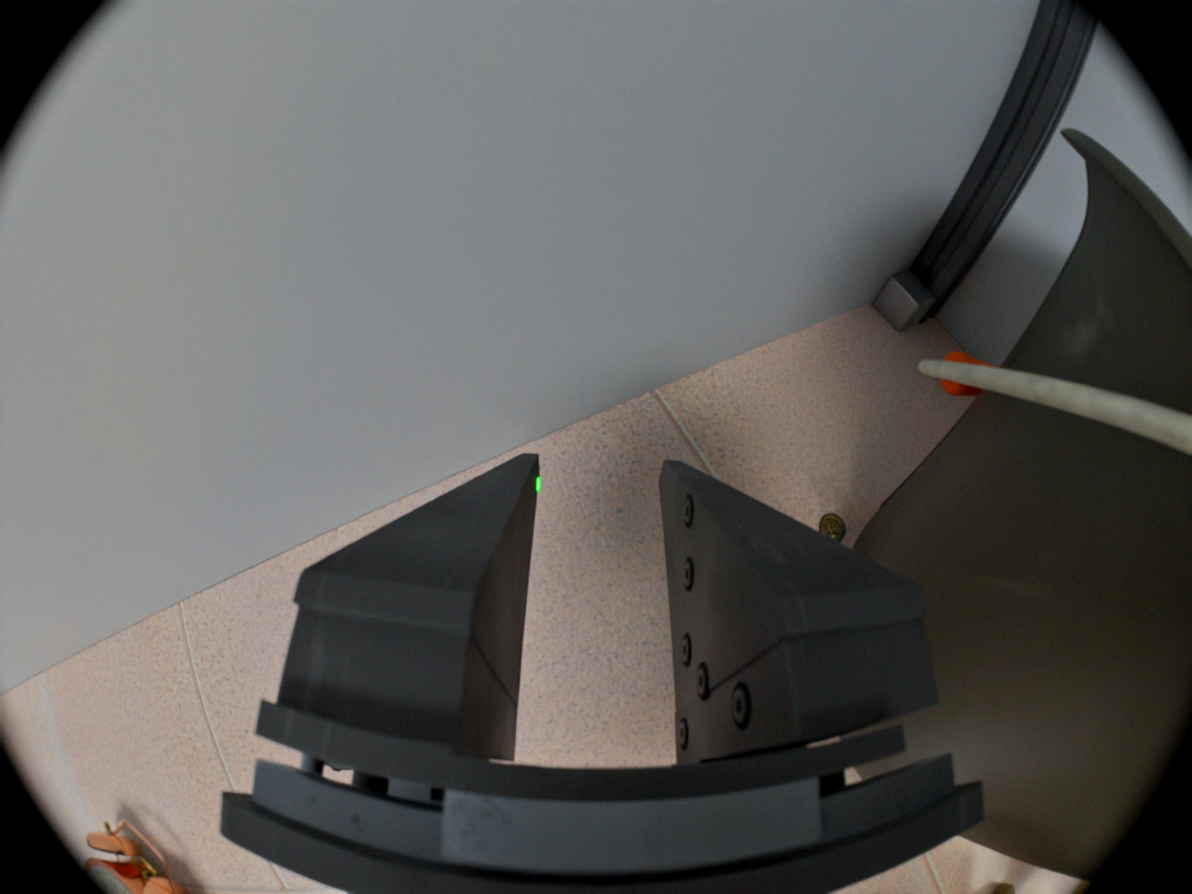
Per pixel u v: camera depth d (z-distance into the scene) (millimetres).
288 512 188
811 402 280
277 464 159
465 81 82
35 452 65
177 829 110
